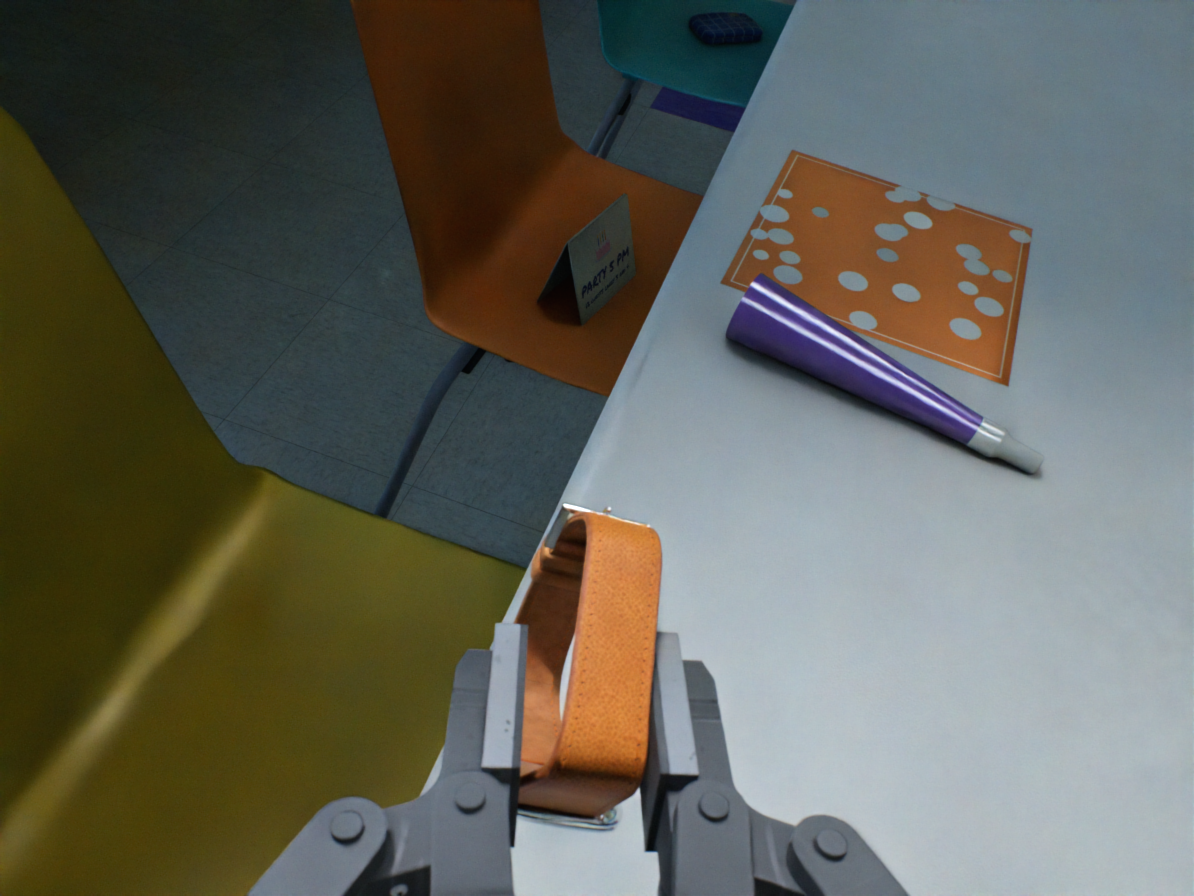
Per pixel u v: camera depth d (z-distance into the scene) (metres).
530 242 1.001
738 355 0.479
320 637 0.670
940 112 0.686
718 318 0.497
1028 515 0.431
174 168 1.738
